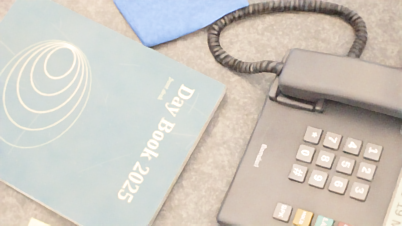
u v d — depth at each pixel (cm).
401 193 64.0
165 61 74.9
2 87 74.0
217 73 76.3
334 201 65.7
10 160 71.0
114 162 70.8
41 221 70.5
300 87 68.7
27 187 69.9
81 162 70.9
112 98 73.4
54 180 70.2
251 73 74.5
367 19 78.6
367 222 63.8
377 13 78.9
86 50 75.5
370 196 64.9
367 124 68.3
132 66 74.7
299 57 70.0
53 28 76.5
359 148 67.0
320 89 67.6
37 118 72.6
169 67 74.6
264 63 72.3
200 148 73.2
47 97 73.5
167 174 70.3
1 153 71.2
